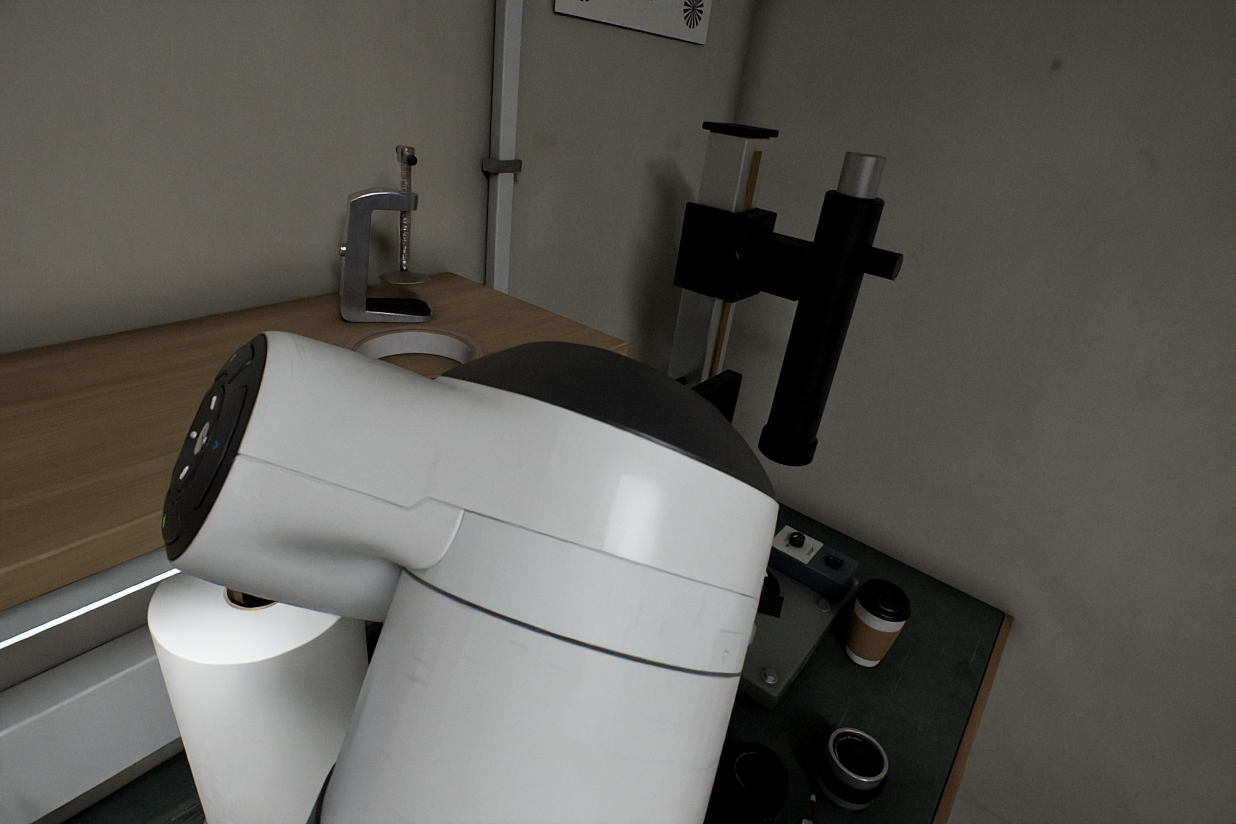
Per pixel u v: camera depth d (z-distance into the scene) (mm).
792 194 984
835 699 782
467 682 135
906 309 927
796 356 727
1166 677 844
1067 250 785
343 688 463
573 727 131
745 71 975
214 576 175
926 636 894
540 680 132
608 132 793
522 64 655
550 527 140
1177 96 681
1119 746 905
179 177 459
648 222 929
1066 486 859
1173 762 865
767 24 934
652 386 160
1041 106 760
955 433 932
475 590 141
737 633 155
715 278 755
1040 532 895
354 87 533
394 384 176
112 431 349
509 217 694
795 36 915
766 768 640
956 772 708
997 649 884
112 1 395
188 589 443
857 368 998
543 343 189
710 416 163
